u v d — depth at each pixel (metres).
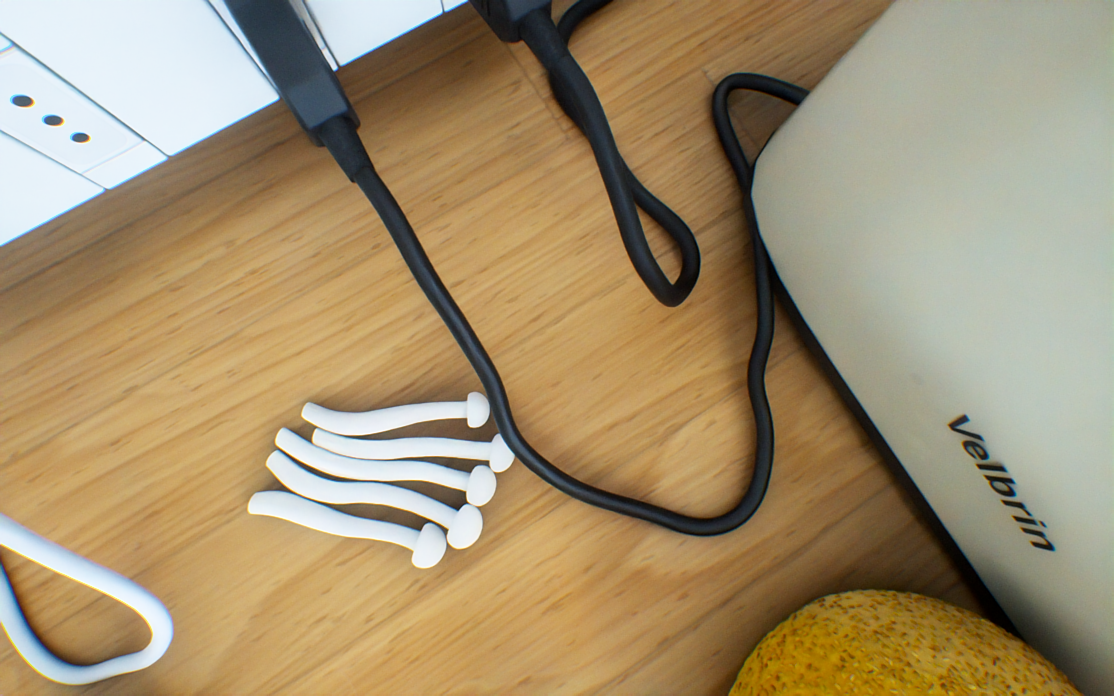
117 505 0.203
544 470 0.191
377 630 0.199
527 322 0.218
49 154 0.160
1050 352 0.123
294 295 0.217
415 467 0.201
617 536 0.207
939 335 0.149
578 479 0.209
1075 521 0.142
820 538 0.209
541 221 0.225
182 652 0.196
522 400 0.213
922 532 0.210
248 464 0.206
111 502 0.203
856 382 0.195
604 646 0.201
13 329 0.211
